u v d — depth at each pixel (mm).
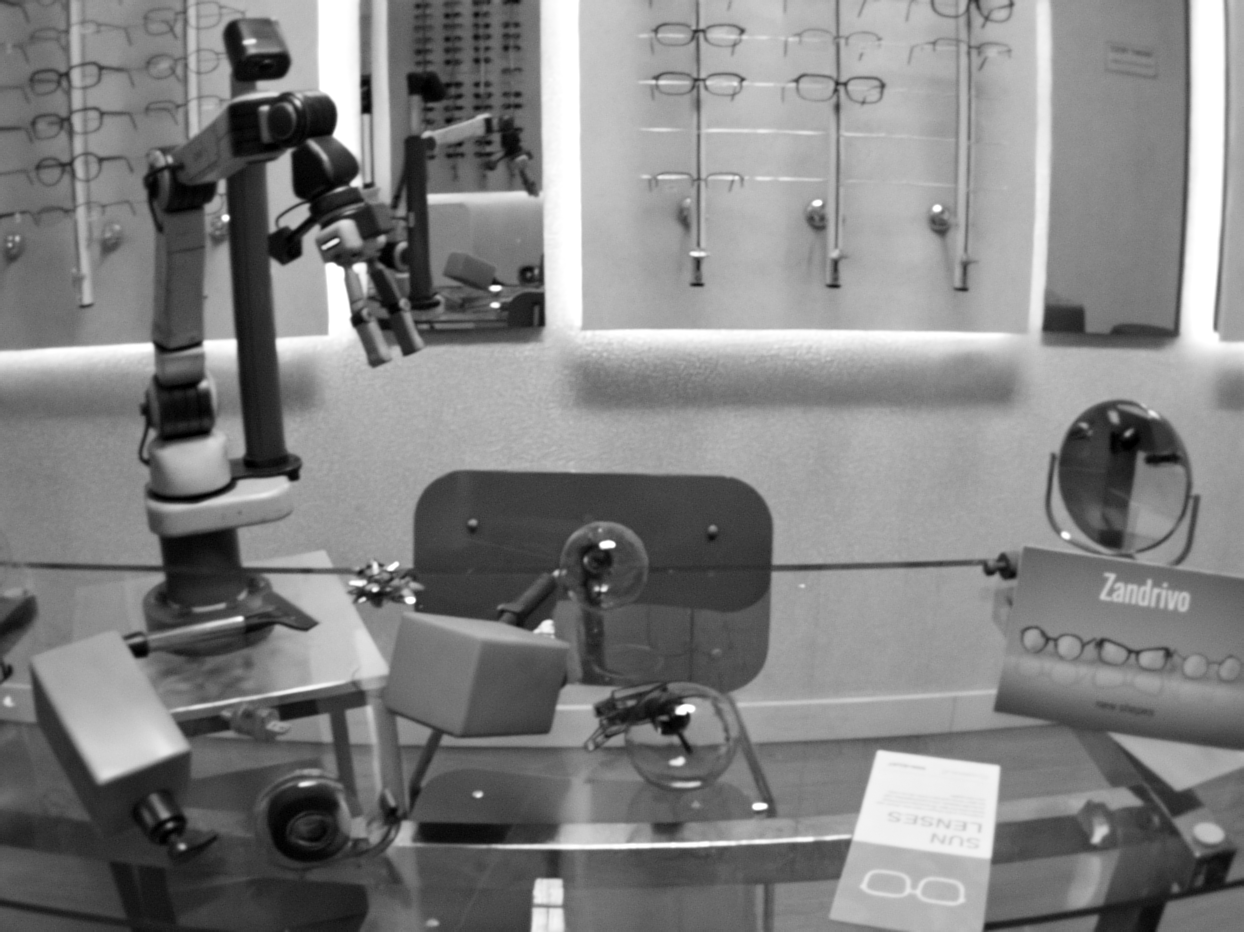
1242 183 1716
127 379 1936
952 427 1963
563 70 1768
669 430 1967
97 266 1779
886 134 1711
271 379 1257
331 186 822
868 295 1798
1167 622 804
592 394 1947
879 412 1955
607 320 1814
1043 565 857
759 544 1201
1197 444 1971
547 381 1939
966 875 656
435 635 774
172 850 662
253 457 1278
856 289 1795
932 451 1978
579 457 1983
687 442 1974
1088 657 829
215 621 996
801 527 2025
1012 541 2035
